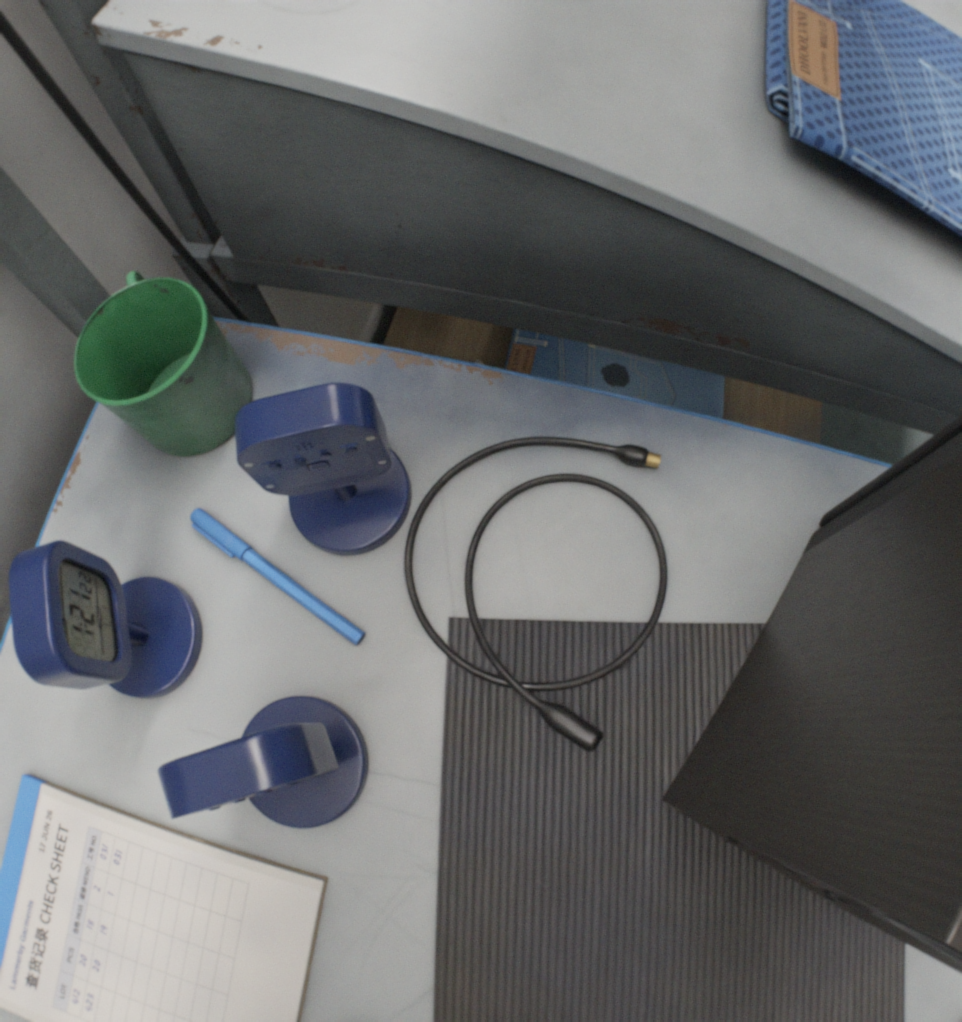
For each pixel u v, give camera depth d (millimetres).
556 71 343
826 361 445
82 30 302
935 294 377
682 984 304
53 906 310
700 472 395
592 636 363
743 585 373
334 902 321
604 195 356
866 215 378
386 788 341
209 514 384
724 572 376
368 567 378
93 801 334
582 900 320
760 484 392
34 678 256
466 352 1106
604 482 388
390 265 472
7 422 396
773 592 371
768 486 392
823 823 168
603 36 363
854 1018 293
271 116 344
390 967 310
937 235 396
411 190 388
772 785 218
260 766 237
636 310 454
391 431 404
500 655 360
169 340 400
